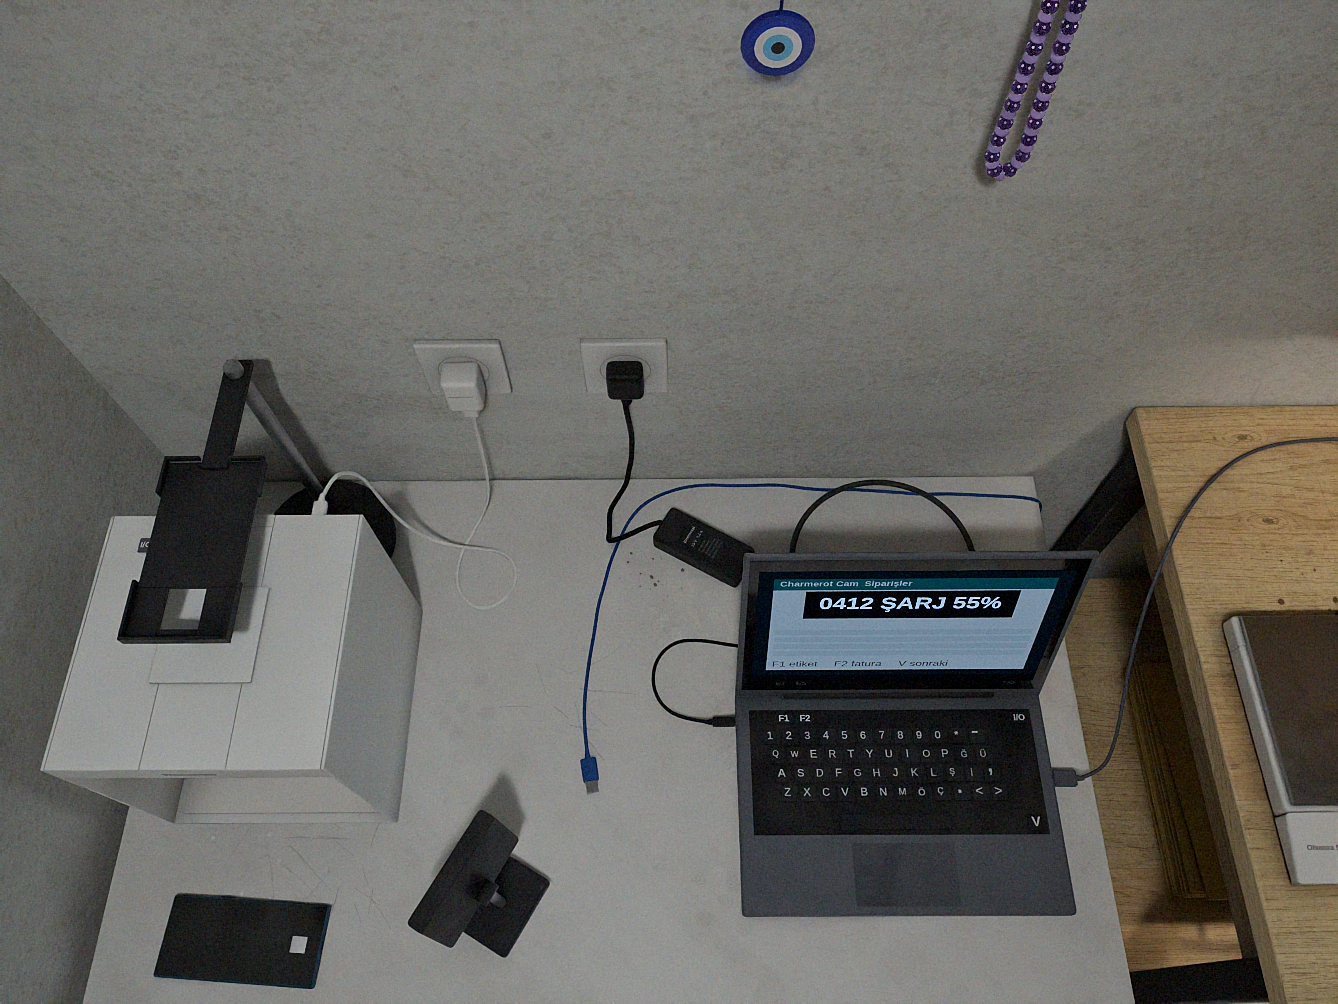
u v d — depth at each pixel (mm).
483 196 798
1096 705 1351
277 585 881
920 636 984
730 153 759
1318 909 833
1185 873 1204
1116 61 687
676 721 1064
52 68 690
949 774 1017
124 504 1073
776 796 1011
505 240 842
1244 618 918
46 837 937
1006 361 997
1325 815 843
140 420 1091
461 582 1141
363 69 692
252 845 1012
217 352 981
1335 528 993
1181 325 946
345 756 859
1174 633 1094
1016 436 1123
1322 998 803
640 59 685
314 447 1142
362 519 911
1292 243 847
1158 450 1036
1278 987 814
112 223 824
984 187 790
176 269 874
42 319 935
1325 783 850
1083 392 1046
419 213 814
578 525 1172
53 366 952
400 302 914
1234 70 693
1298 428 1046
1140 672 1308
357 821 1018
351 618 878
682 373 1014
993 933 966
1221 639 942
